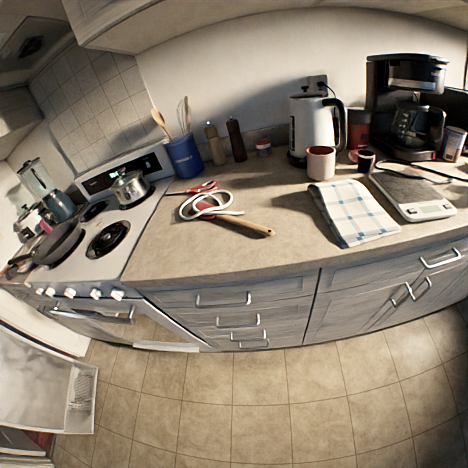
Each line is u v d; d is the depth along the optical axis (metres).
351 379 0.702
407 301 0.519
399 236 0.282
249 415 0.706
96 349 1.138
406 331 0.757
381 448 0.402
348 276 0.374
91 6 0.204
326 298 0.448
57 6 0.208
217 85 0.611
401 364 0.651
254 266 0.329
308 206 0.412
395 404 0.526
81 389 0.775
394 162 0.463
